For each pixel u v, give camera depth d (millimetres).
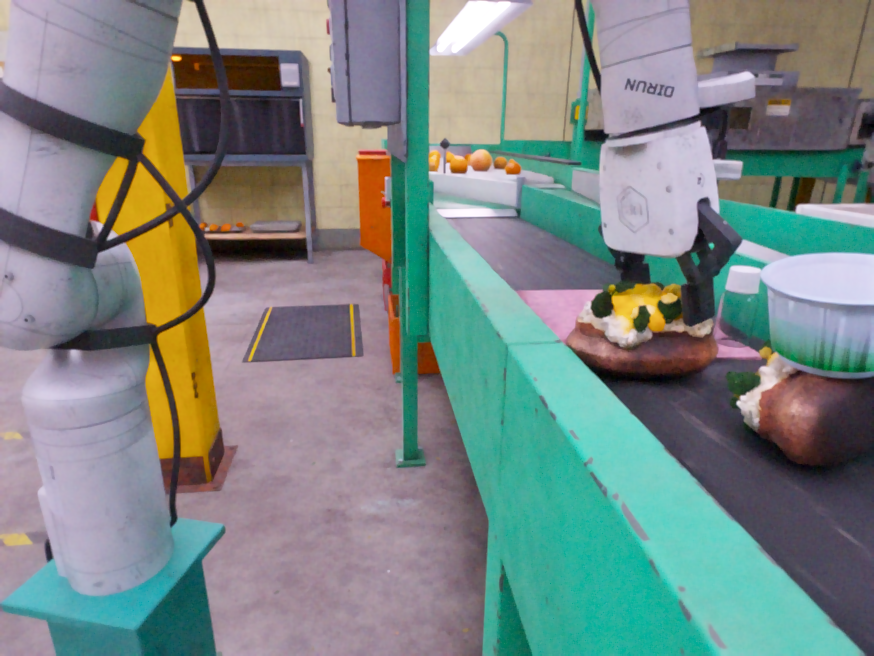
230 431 2112
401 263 1457
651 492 244
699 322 497
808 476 384
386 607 1336
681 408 479
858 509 350
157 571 538
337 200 5251
